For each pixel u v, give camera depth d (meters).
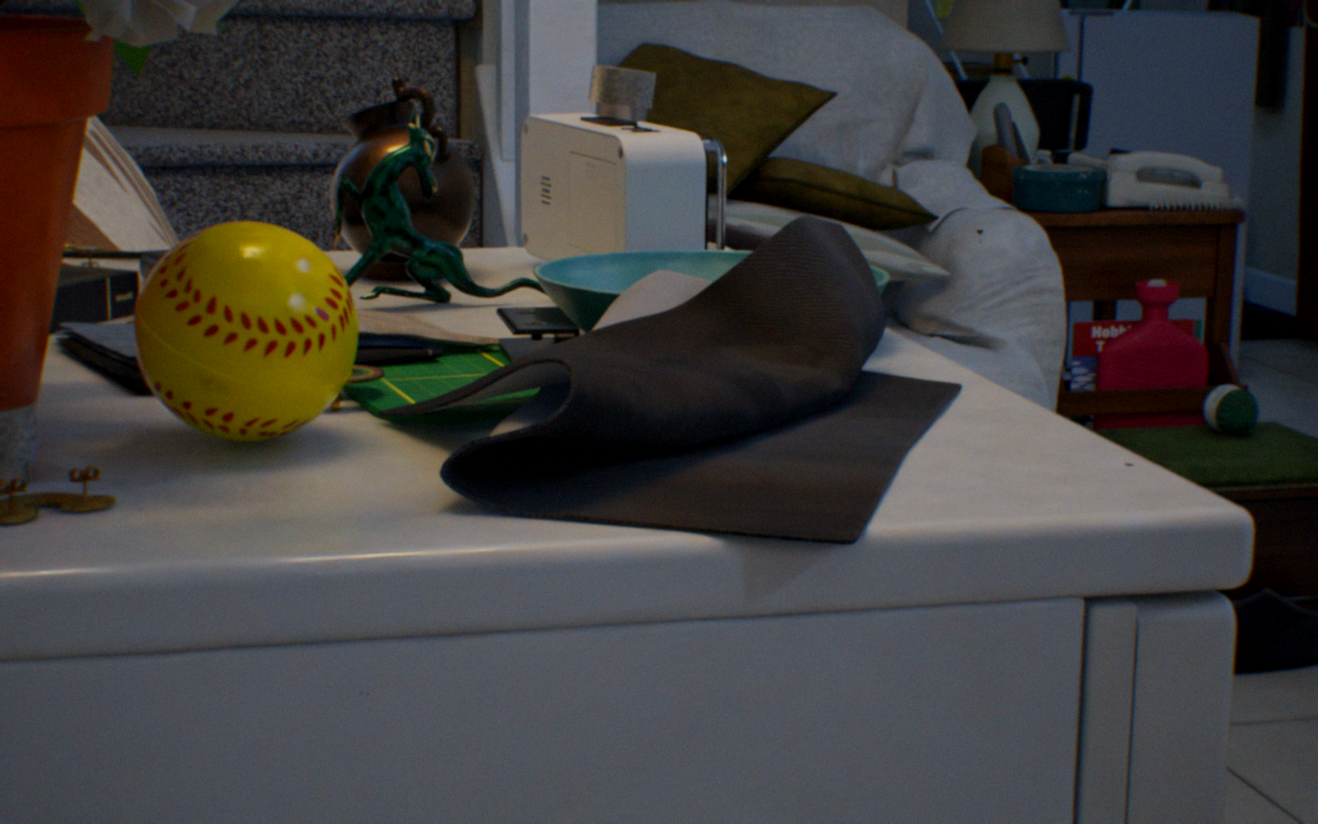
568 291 0.901
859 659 0.656
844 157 3.717
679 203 1.029
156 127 3.193
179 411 0.727
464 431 0.768
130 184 1.508
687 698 0.646
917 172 3.606
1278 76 6.301
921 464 0.728
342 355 0.731
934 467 0.724
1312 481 3.362
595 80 1.094
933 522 0.658
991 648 0.665
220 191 2.993
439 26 3.045
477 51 3.080
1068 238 3.678
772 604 0.646
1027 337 3.408
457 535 0.636
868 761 0.663
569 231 1.090
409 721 0.628
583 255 0.990
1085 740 0.678
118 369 0.843
